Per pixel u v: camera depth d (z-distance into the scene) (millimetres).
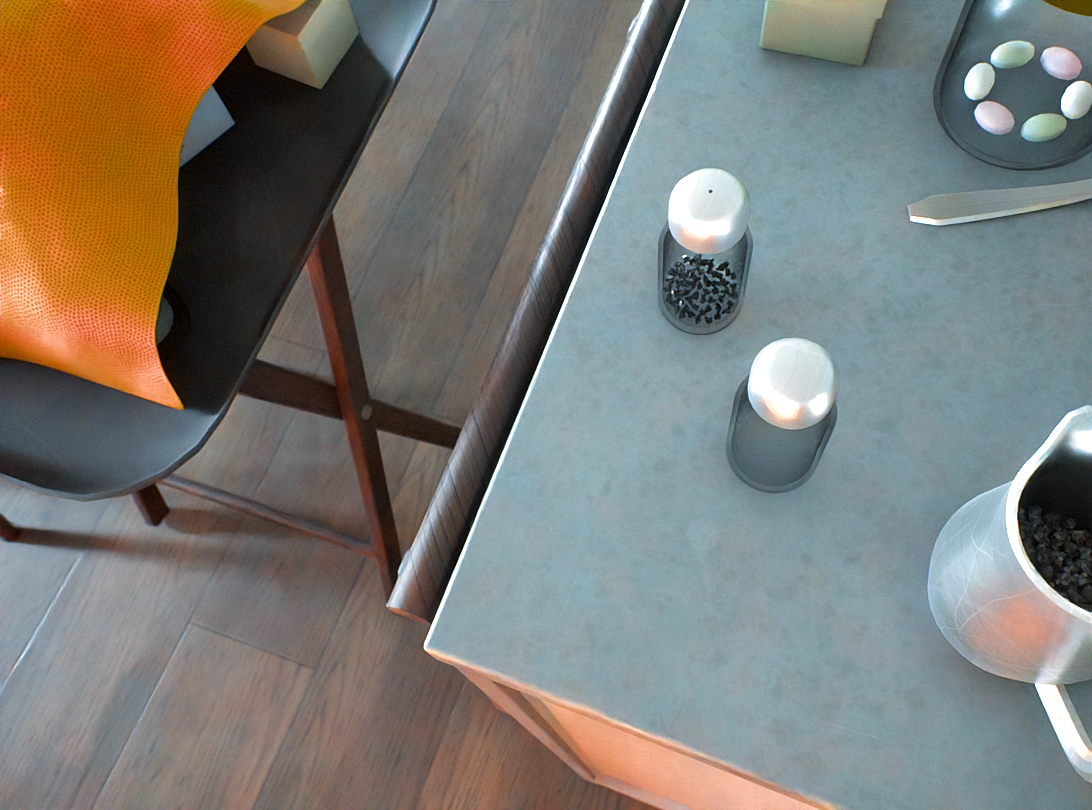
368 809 1208
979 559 322
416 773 1219
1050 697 338
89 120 531
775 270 444
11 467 549
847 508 399
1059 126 443
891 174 458
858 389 419
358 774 1225
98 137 534
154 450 557
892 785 360
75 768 1258
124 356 529
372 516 1107
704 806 952
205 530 1364
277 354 1461
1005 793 356
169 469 532
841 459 407
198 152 633
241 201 617
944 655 375
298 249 599
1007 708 366
